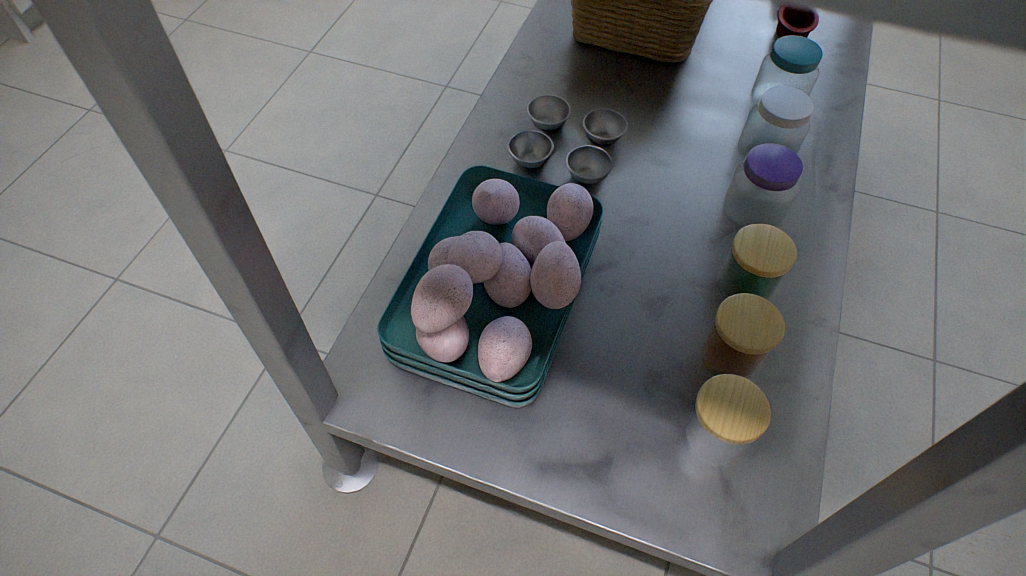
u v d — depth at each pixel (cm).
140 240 120.4
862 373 106.2
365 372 81.5
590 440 76.8
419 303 69.5
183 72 41.3
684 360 82.6
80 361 106.7
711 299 87.6
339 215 123.9
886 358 107.7
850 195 97.9
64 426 100.6
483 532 92.3
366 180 128.8
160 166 43.8
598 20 111.4
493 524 92.9
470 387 77.7
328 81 144.9
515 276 77.8
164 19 156.9
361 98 141.9
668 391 80.2
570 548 91.1
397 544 91.3
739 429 68.0
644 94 110.1
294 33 154.2
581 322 85.6
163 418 101.4
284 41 152.5
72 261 117.7
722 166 101.0
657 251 92.0
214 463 97.5
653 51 113.1
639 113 107.5
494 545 91.3
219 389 104.1
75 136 135.1
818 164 101.4
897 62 149.3
